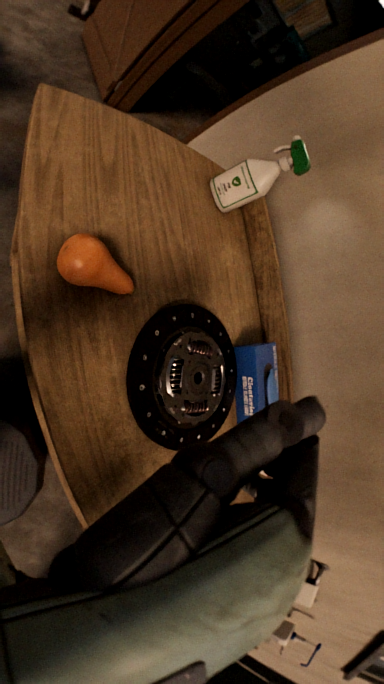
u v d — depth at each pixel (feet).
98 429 0.956
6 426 2.032
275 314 2.009
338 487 1.900
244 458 0.249
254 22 2.074
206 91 6.795
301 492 0.234
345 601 1.787
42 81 2.331
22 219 0.706
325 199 1.557
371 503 1.647
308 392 2.036
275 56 6.529
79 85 2.943
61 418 0.836
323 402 1.942
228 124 1.921
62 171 0.802
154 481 0.218
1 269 2.593
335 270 1.666
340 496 1.887
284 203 1.814
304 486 0.244
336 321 1.749
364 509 1.698
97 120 0.890
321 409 0.338
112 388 1.023
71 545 0.166
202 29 1.910
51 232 0.804
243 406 1.720
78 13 2.172
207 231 1.590
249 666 4.491
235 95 9.154
